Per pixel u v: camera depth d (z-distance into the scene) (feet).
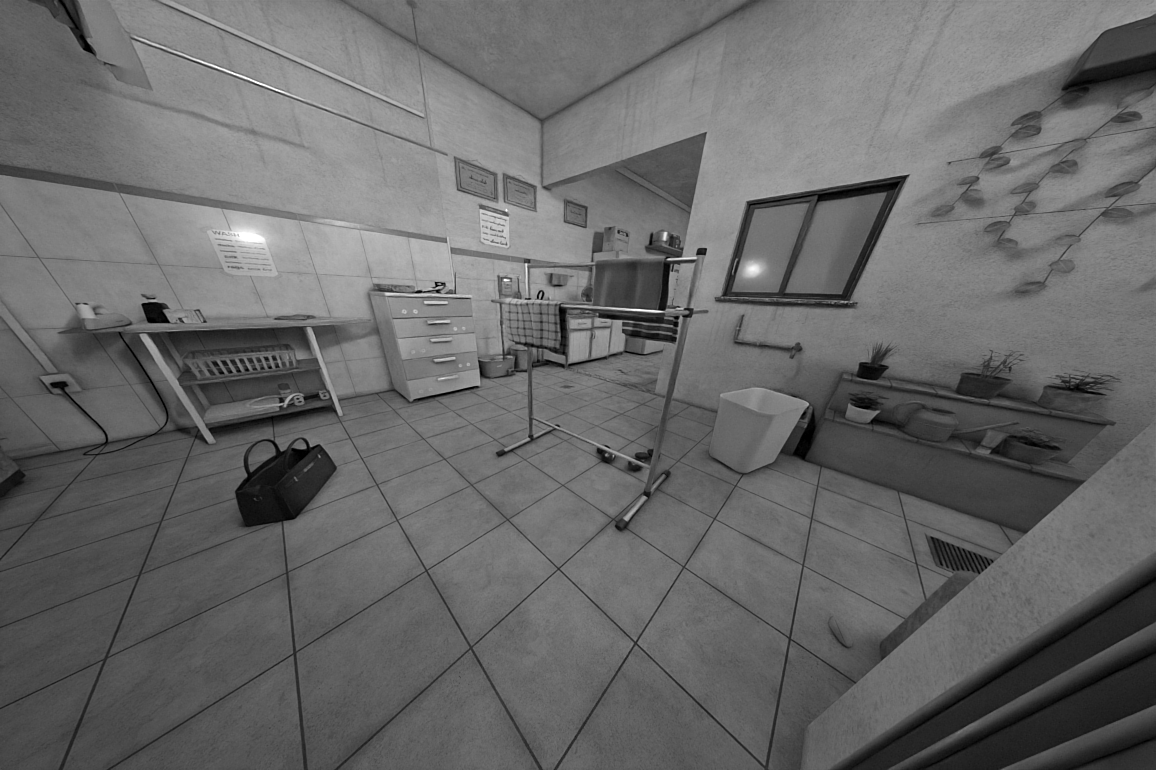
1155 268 3.280
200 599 2.577
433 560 3.039
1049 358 3.901
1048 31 3.311
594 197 10.917
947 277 4.287
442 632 2.406
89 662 2.129
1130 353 3.516
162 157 4.417
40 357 4.227
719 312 6.615
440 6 5.152
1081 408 3.589
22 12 3.464
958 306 4.294
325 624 2.428
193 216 4.775
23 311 4.049
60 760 1.696
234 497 3.800
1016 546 1.072
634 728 1.917
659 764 1.773
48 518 3.356
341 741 1.811
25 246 3.913
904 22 3.928
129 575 2.757
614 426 6.326
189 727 1.841
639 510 3.872
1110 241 3.408
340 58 5.343
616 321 12.509
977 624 1.081
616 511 3.837
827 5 4.331
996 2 3.466
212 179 4.799
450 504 3.837
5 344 4.037
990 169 3.803
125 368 4.800
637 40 5.669
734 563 3.151
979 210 3.945
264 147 5.068
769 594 2.832
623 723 1.937
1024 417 3.825
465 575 2.894
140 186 4.369
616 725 1.927
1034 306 3.867
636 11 5.093
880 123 4.306
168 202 4.568
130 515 3.446
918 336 4.648
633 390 8.799
